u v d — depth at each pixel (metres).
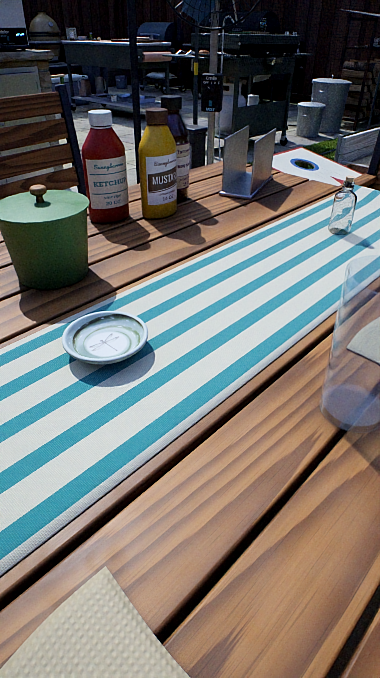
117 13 9.159
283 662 0.253
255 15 6.325
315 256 0.706
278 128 4.501
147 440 0.390
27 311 0.561
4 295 0.594
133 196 0.939
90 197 0.777
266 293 0.606
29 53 2.770
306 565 0.302
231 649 0.259
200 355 0.491
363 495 0.348
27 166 1.297
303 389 0.450
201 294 0.601
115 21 9.250
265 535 0.320
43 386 0.445
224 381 0.456
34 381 0.451
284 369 0.485
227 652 0.258
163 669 0.247
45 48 7.645
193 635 0.265
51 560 0.305
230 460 0.375
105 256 0.697
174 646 0.260
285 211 0.879
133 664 0.249
